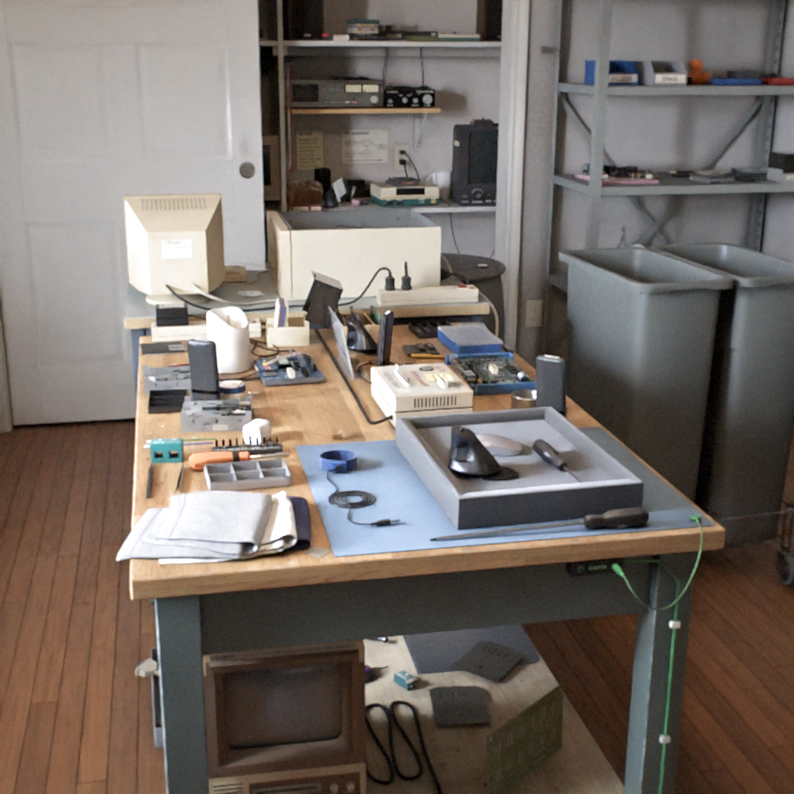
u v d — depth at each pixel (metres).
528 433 1.940
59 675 2.671
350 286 2.951
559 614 1.678
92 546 3.358
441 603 1.633
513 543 1.590
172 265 2.755
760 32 4.495
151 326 2.672
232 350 2.391
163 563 1.521
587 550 1.604
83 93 4.080
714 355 3.022
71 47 4.033
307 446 1.966
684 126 4.546
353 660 1.684
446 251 5.297
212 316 2.379
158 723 2.453
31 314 4.268
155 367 2.451
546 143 4.451
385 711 2.096
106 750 2.388
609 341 2.971
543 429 1.961
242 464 1.848
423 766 1.947
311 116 4.992
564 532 1.622
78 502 3.680
